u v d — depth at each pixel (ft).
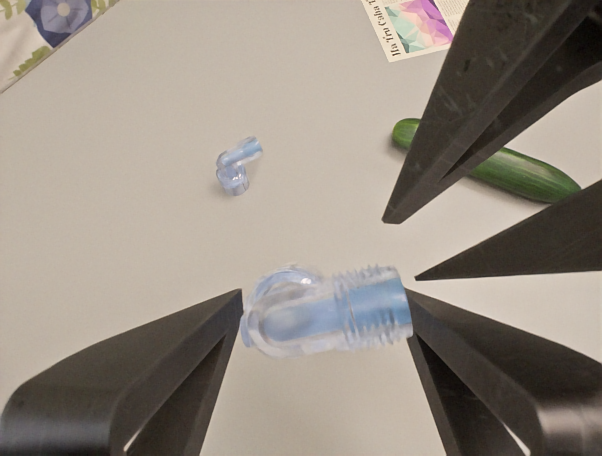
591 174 1.459
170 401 0.362
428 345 0.398
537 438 0.217
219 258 1.414
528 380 0.237
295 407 1.215
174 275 1.399
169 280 1.393
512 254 0.295
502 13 0.276
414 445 1.158
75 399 0.231
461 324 0.333
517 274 0.294
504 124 0.356
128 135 1.644
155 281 1.395
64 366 0.264
